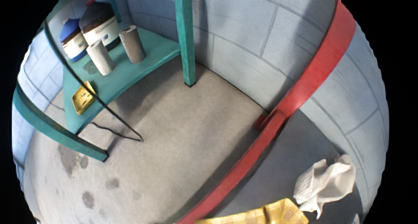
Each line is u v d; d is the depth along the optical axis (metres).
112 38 0.417
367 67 0.082
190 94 0.558
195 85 0.578
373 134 0.129
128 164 0.437
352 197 0.190
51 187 0.348
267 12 0.238
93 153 0.363
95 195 0.377
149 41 0.458
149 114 0.520
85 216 0.330
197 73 0.610
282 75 0.358
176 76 0.604
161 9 0.494
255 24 0.296
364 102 0.144
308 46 0.224
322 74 0.182
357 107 0.177
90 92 0.176
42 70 0.374
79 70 0.422
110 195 0.384
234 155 0.452
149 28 0.707
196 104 0.537
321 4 0.098
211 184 0.413
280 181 0.254
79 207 0.342
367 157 0.169
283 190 0.245
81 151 0.311
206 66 0.624
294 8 0.172
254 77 0.458
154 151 0.458
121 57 0.422
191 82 0.553
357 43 0.076
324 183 0.184
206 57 0.574
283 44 0.281
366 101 0.135
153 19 0.602
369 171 0.153
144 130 0.492
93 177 0.407
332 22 0.085
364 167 0.188
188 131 0.489
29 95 0.326
